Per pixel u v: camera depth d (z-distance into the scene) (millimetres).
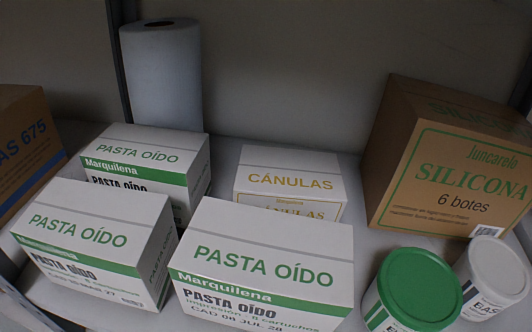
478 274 246
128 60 337
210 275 214
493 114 319
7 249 311
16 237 226
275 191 331
